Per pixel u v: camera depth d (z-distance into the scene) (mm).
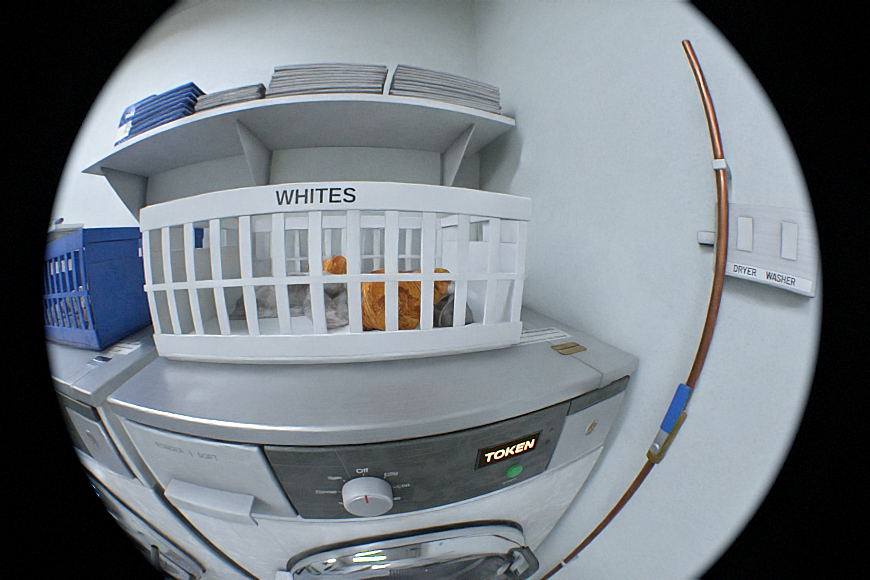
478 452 207
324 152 673
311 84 398
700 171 174
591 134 349
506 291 342
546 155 485
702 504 120
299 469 162
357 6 523
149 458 112
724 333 164
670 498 177
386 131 594
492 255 282
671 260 245
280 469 157
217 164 566
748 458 85
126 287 216
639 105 232
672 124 191
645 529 191
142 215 151
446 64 691
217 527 153
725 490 97
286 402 185
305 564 178
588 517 323
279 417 164
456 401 209
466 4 617
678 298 237
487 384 237
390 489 182
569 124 395
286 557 192
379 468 182
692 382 182
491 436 207
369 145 694
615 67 241
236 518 128
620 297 342
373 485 172
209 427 134
